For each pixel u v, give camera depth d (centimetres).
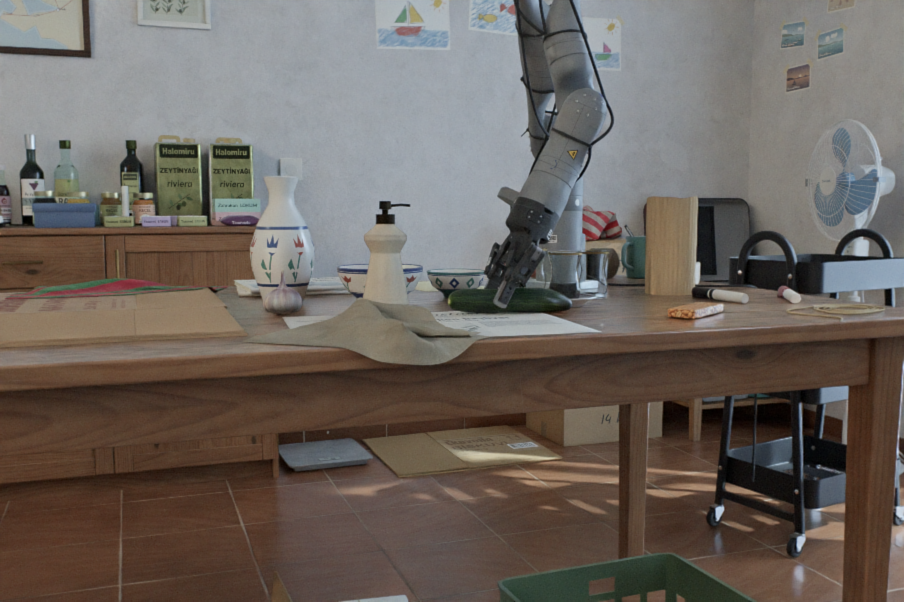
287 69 337.6
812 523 265.6
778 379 138.5
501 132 368.6
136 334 114.5
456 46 358.6
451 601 213.3
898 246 332.3
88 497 289.2
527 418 378.8
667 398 132.1
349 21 343.5
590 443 353.2
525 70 161.9
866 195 301.1
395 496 290.2
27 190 301.2
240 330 118.6
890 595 216.6
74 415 105.2
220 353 104.7
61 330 117.4
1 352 105.4
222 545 248.4
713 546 247.7
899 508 261.8
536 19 158.5
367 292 142.8
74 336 112.7
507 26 364.8
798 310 147.4
